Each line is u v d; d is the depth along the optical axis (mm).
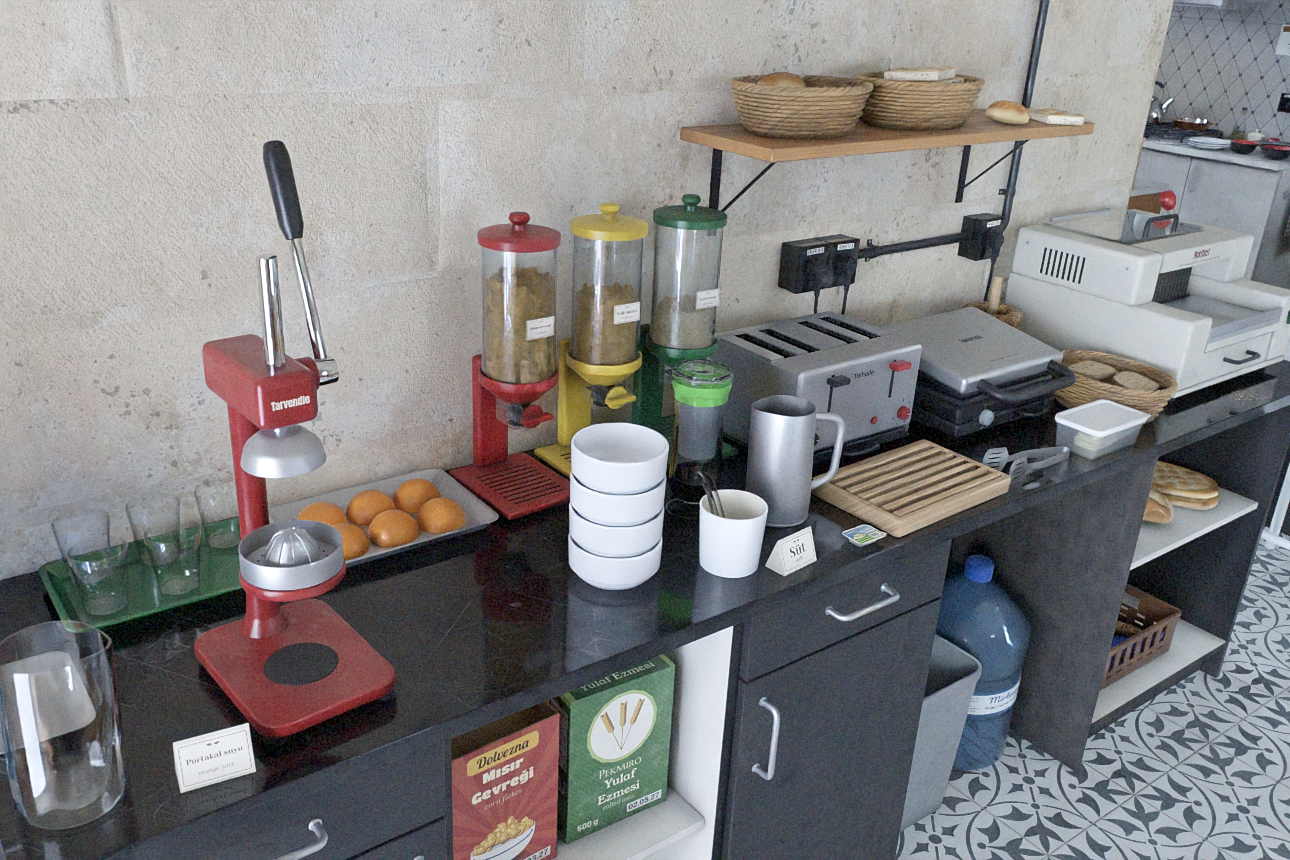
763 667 1699
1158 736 2745
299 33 1511
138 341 1523
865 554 1704
